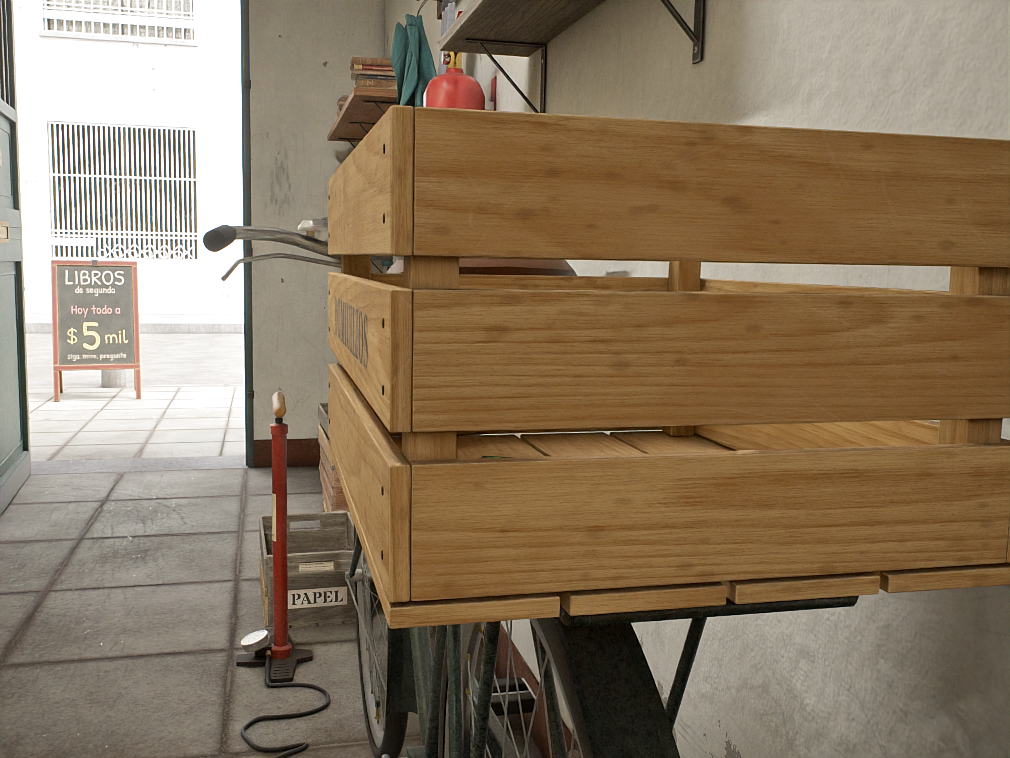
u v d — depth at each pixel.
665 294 0.456
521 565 0.455
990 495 0.513
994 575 0.519
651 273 1.435
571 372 0.450
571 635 0.687
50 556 3.247
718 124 0.453
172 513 3.807
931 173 0.482
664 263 1.388
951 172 0.484
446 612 0.449
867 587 0.501
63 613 2.743
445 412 0.438
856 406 0.487
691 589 0.478
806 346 0.477
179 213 14.762
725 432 0.837
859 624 0.939
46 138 12.894
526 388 0.446
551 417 0.450
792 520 0.486
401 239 0.424
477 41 1.916
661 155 0.448
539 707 2.026
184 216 14.784
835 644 0.979
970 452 0.507
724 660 1.217
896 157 0.476
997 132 0.757
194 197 13.565
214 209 13.499
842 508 0.492
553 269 0.945
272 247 4.545
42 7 12.696
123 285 6.729
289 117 4.493
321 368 4.666
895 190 0.478
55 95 12.857
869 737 0.925
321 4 4.466
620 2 1.549
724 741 1.219
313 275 4.604
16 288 4.235
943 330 0.494
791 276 1.054
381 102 3.250
